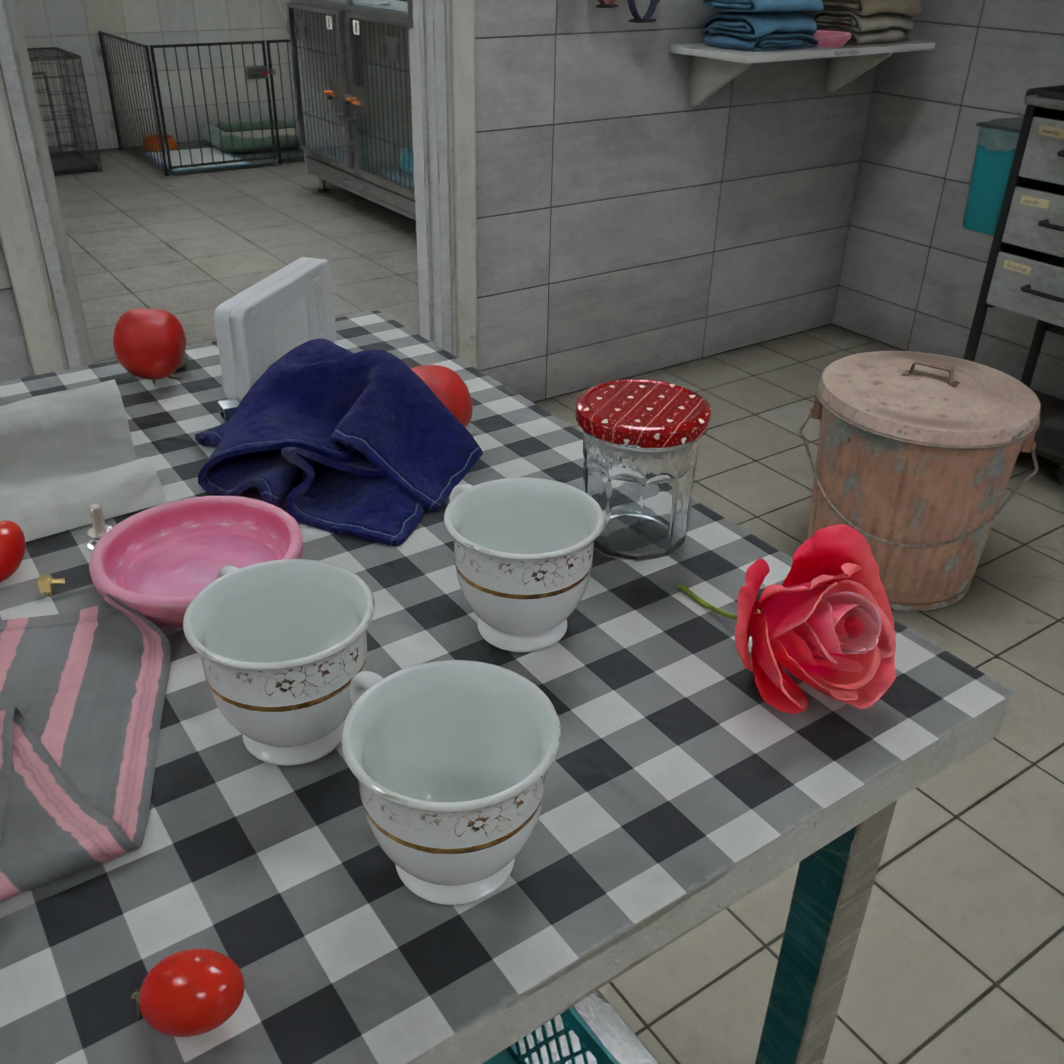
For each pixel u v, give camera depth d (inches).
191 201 190.28
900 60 117.62
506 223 100.31
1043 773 64.11
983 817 60.84
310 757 19.46
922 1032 48.89
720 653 22.81
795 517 91.55
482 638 23.14
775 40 97.97
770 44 97.94
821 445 79.38
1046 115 91.09
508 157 97.22
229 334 32.61
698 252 116.82
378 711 16.82
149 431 32.20
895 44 105.86
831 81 116.11
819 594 20.28
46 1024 14.92
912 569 77.07
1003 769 64.36
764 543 26.92
